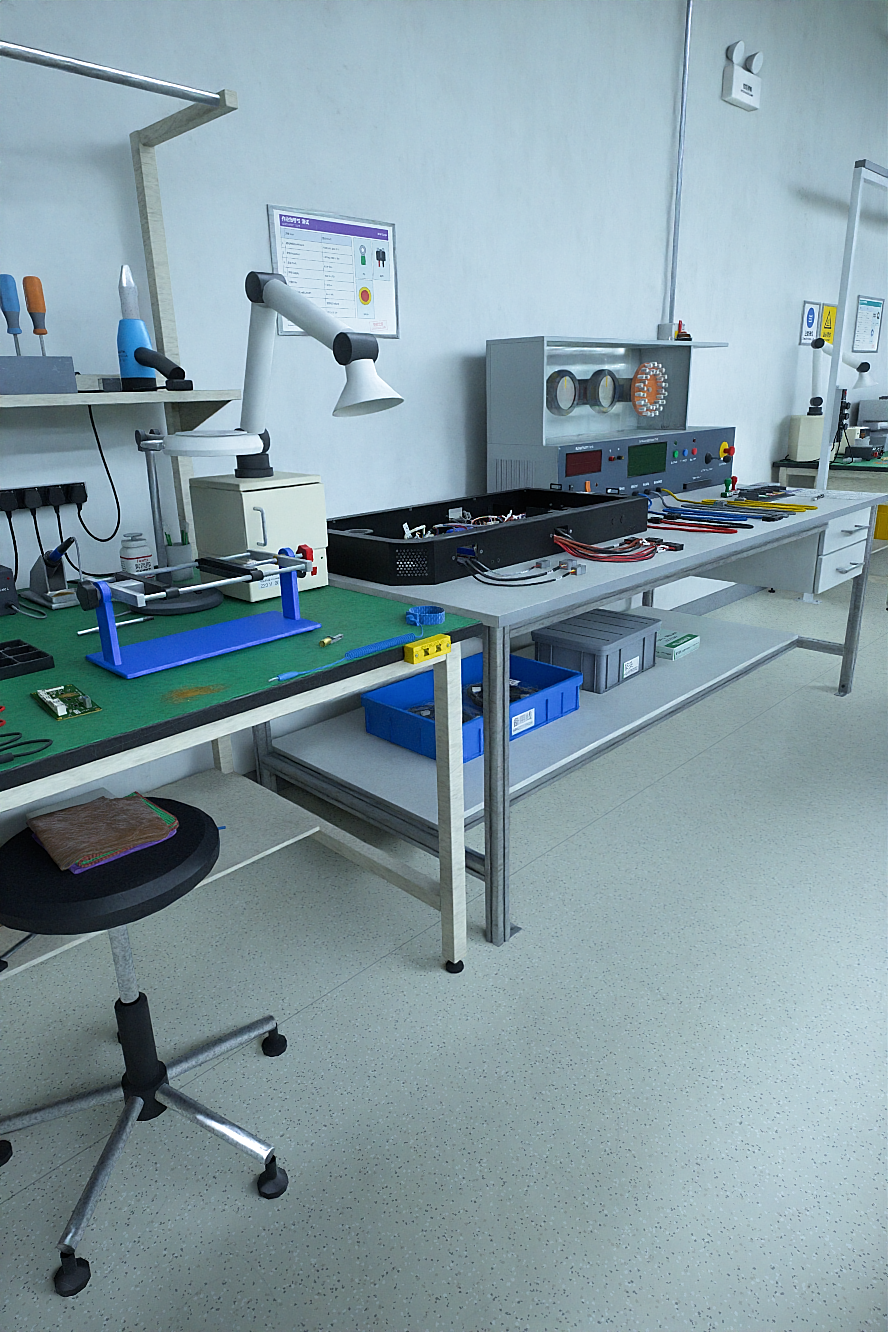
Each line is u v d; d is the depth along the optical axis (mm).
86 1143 1387
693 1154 1340
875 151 4778
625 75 3072
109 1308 1136
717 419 4107
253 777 2502
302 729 2525
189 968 1803
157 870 1157
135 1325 1114
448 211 2602
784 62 3857
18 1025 1652
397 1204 1270
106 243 1900
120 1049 1585
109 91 1838
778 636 3316
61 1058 1567
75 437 1940
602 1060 1530
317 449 2435
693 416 3935
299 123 2179
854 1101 1430
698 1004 1662
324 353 2383
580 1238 1213
